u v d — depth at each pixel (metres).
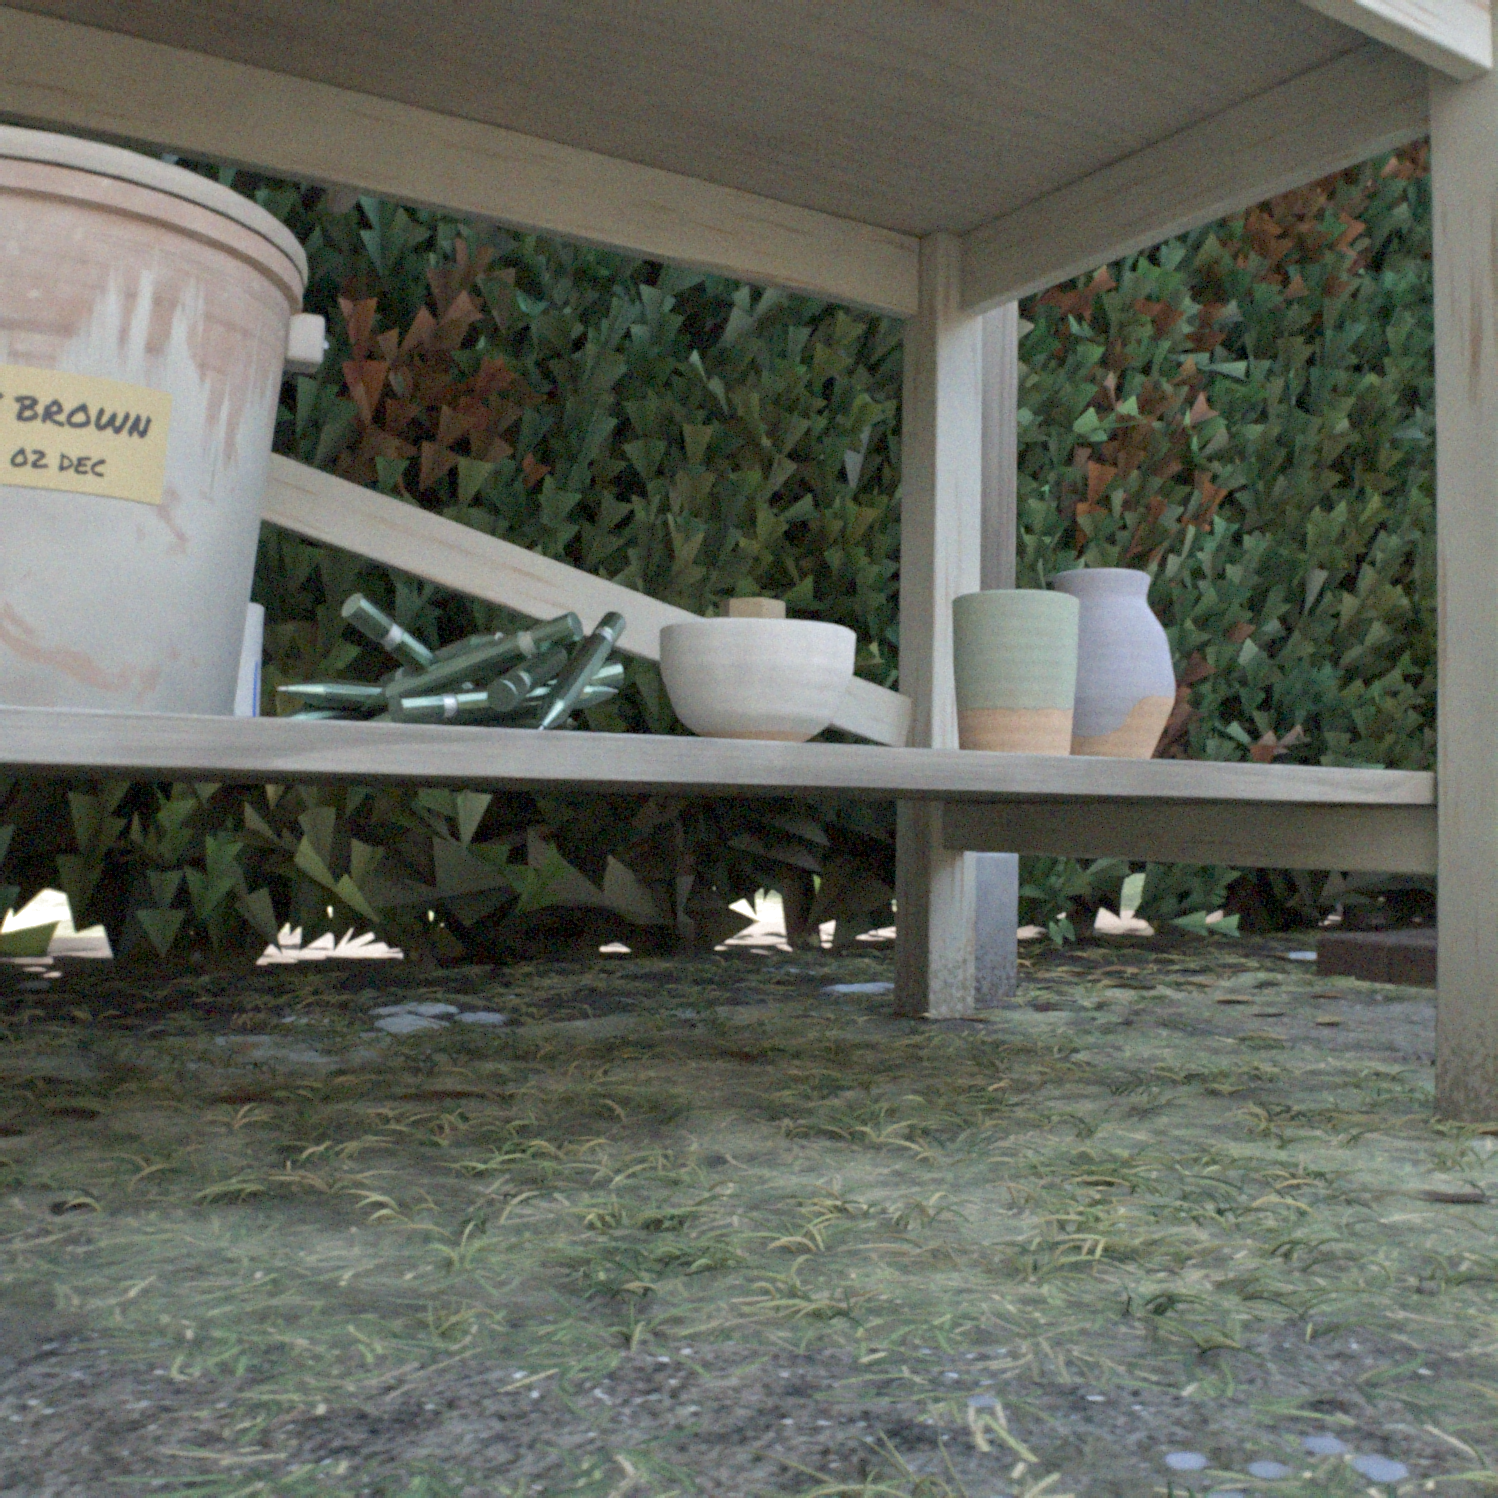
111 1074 1.020
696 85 1.129
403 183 1.157
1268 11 0.999
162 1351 0.508
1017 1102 0.960
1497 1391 0.491
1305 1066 1.153
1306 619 2.140
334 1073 1.050
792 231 1.349
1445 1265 0.613
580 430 1.524
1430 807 0.962
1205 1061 1.175
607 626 0.737
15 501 0.631
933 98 1.143
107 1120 0.874
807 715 0.866
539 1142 0.813
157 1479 0.410
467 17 1.031
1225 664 2.007
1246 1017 1.439
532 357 1.475
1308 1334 0.530
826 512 1.649
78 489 0.644
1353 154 1.048
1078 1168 0.778
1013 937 1.520
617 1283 0.590
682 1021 1.333
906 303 1.416
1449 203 0.946
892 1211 0.717
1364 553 2.536
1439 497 0.948
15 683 0.637
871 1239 0.669
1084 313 1.946
